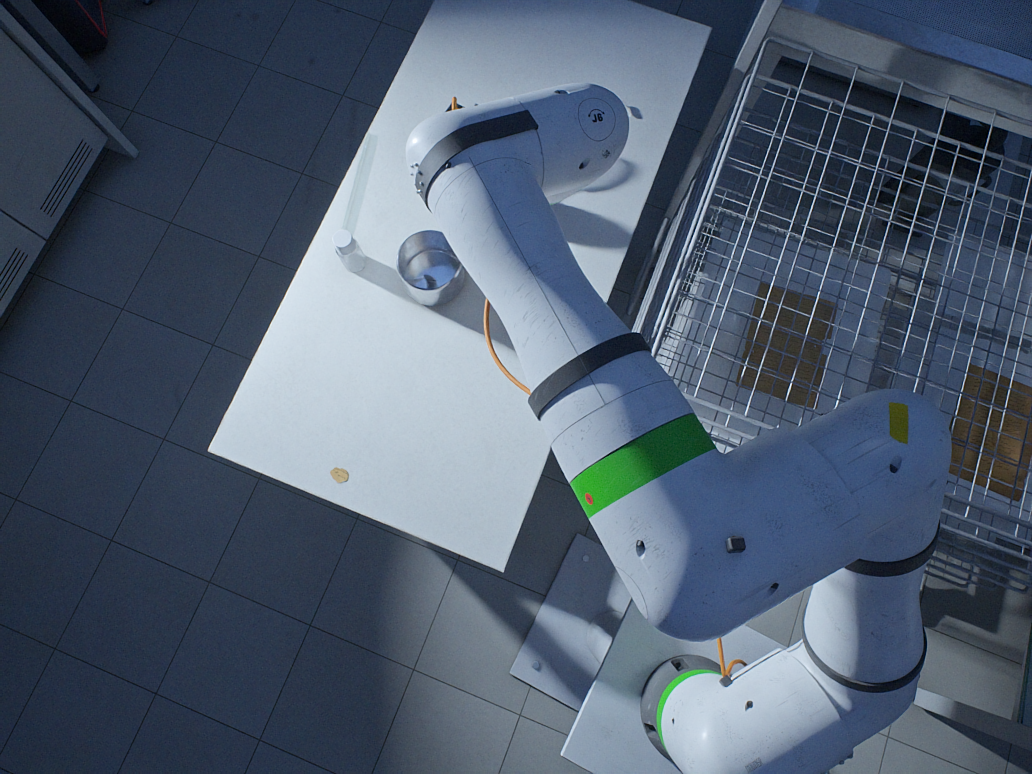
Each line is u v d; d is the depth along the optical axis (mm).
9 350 1917
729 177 1873
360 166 1097
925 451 514
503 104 636
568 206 1082
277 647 1736
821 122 1914
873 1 1151
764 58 1280
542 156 640
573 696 1700
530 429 998
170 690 1712
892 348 1392
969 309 1233
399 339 1030
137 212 2017
